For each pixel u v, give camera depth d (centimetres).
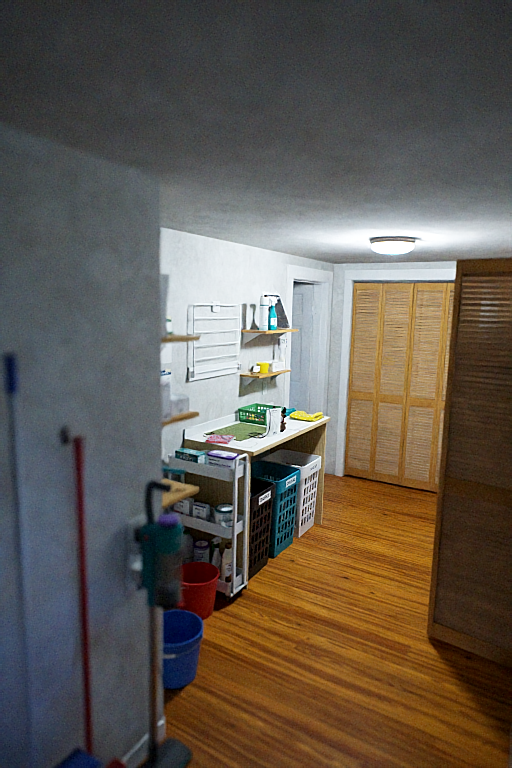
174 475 326.9
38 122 125.5
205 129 127.5
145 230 173.6
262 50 87.4
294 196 202.7
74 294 151.1
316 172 165.7
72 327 151.7
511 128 121.8
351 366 521.8
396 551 375.5
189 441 328.9
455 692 238.7
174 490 215.9
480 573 257.3
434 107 110.2
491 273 240.0
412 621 291.9
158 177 176.5
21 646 147.4
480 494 252.3
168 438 318.1
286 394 448.3
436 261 462.5
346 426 534.5
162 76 98.3
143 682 196.4
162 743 201.9
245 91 104.3
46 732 158.3
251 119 119.9
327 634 278.5
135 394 177.2
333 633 279.5
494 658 256.9
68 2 74.8
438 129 123.6
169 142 138.5
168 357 310.4
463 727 218.9
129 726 191.8
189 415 209.5
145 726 200.1
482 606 258.4
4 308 132.7
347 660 258.4
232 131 128.5
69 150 144.9
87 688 161.8
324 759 201.7
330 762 200.5
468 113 113.2
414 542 390.7
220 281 349.4
